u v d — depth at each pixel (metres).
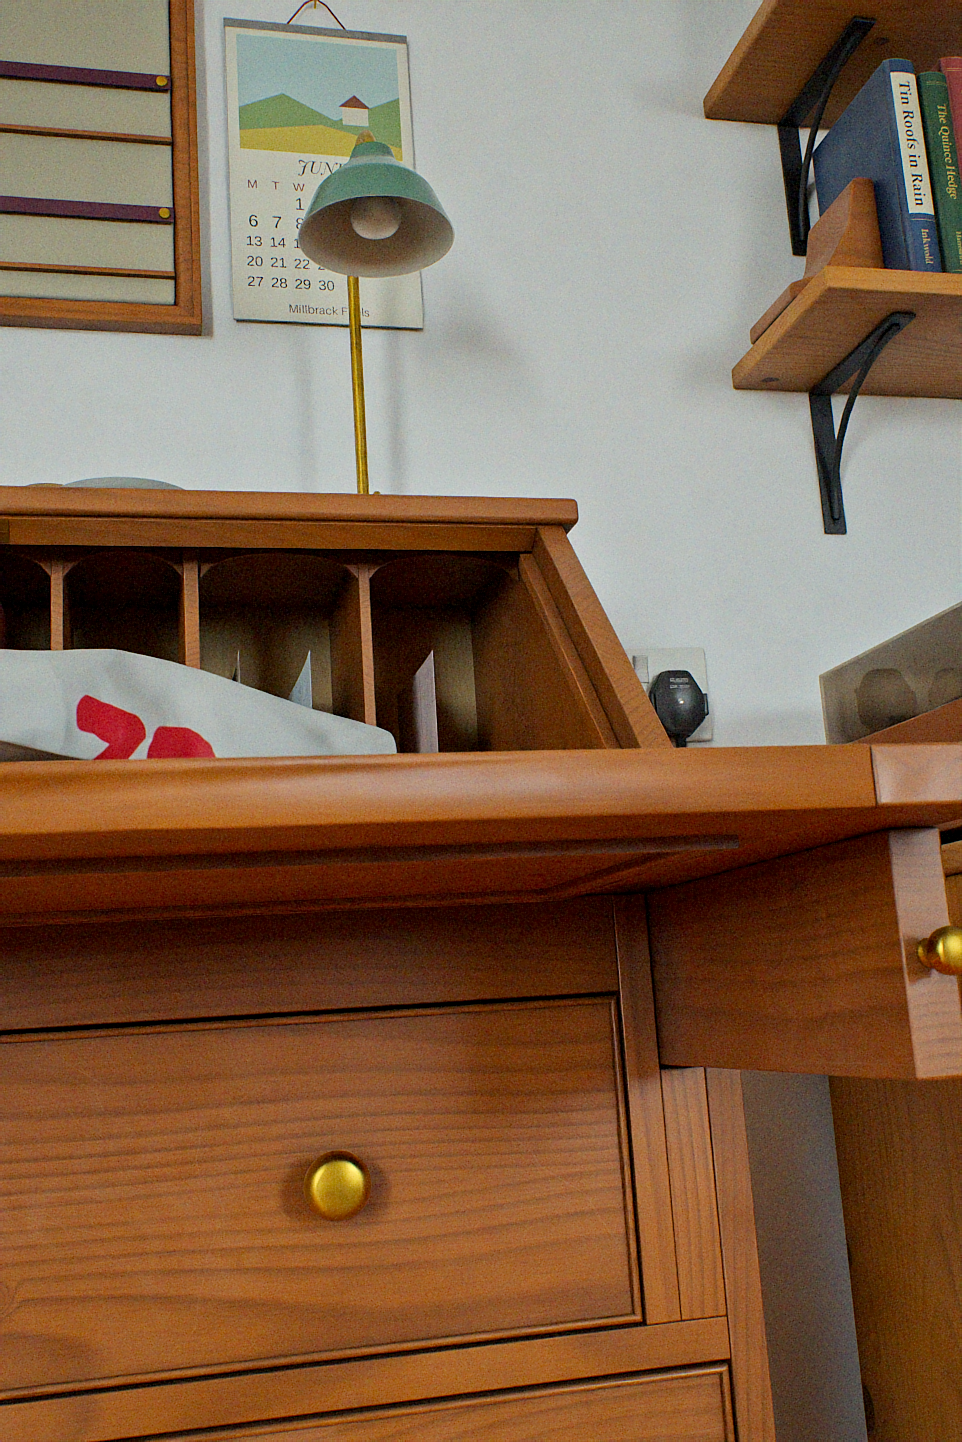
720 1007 0.653
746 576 1.333
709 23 1.457
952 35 1.328
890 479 1.392
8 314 1.200
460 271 1.331
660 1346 0.696
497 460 1.299
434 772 0.413
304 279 1.284
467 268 1.333
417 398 1.293
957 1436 1.031
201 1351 0.650
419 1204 0.686
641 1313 0.696
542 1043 0.716
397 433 1.282
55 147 1.249
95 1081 0.664
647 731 0.829
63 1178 0.652
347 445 1.268
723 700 1.301
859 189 1.284
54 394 1.216
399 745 1.185
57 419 1.212
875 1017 0.516
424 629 1.212
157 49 1.291
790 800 0.437
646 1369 0.701
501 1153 0.700
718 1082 0.731
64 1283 0.643
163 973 0.679
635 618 1.298
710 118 1.432
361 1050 0.695
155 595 1.129
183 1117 0.669
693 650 1.294
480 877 0.602
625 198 1.389
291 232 1.291
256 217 1.286
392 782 0.409
